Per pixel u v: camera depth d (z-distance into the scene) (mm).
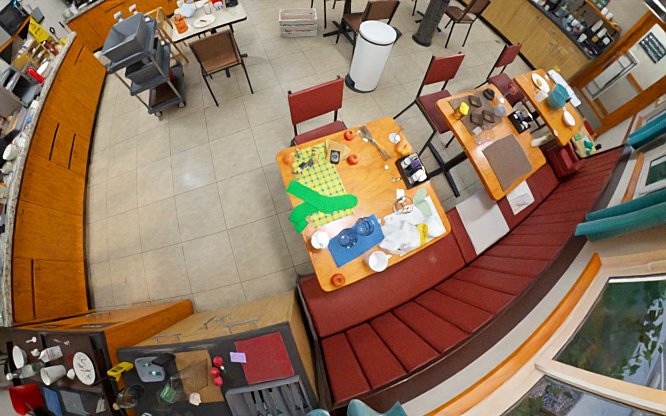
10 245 862
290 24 2506
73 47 2000
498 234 1084
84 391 479
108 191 1939
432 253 1119
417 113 2065
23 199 1102
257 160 1968
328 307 1057
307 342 970
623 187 525
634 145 579
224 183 1896
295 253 1609
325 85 1222
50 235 1270
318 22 2823
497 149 1054
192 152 2055
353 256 906
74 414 406
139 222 1782
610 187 597
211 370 584
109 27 2886
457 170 1770
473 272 939
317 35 2683
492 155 1041
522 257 764
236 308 1274
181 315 1269
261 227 1714
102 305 1439
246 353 632
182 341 751
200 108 2283
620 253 297
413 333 731
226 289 1516
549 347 310
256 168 1935
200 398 545
